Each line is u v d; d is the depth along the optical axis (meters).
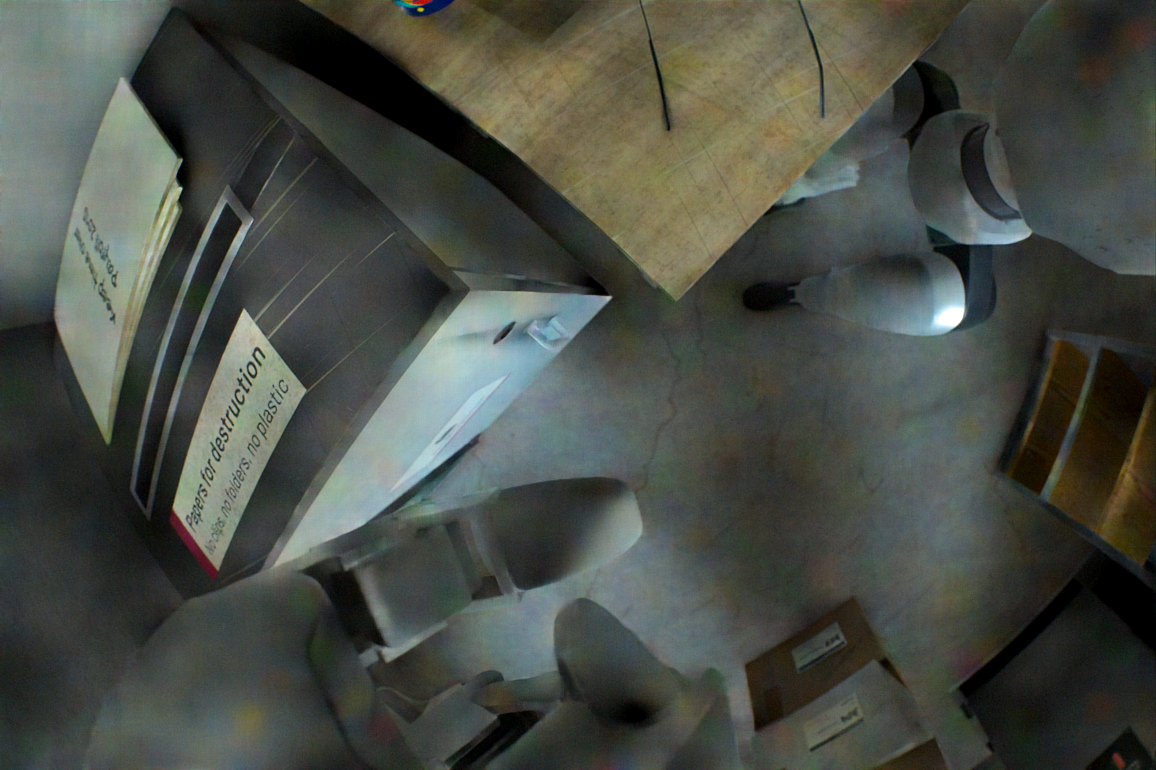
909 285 0.388
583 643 0.080
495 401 0.830
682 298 1.075
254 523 0.273
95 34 0.197
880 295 0.439
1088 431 0.669
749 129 0.312
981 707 0.941
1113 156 0.096
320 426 0.240
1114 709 0.419
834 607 1.163
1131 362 0.763
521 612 1.356
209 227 0.229
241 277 0.232
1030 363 0.895
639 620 1.285
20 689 0.129
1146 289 0.686
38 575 0.223
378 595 0.077
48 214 0.299
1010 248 0.848
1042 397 0.851
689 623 1.258
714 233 0.337
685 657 1.288
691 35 0.300
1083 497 0.697
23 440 0.278
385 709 0.065
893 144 0.876
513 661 1.414
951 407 0.983
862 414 1.043
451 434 0.673
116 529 0.352
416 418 0.387
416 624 0.082
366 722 0.053
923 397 0.997
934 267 0.355
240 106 0.209
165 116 0.223
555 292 0.461
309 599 0.061
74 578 0.265
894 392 1.013
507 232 0.545
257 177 0.217
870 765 0.618
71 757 0.134
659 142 0.328
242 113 0.210
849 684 0.868
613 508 0.098
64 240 0.351
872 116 0.362
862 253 0.962
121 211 0.229
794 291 0.927
